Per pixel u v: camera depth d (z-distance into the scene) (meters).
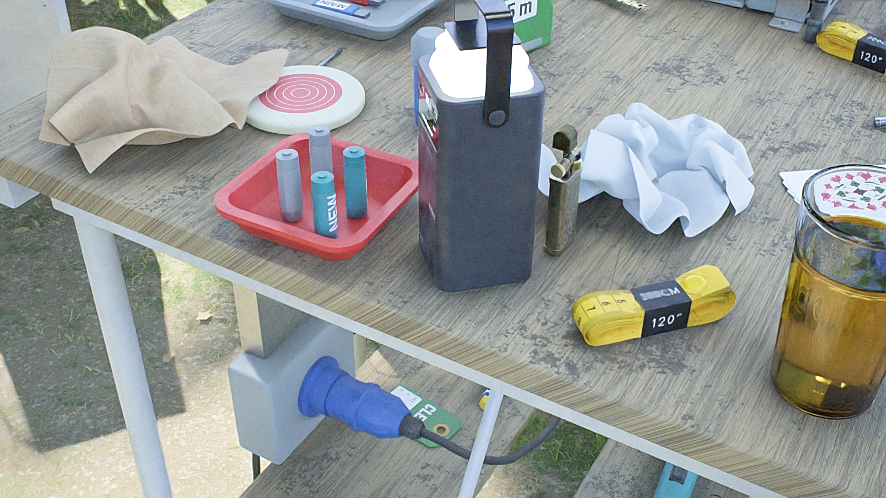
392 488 1.185
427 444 1.235
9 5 1.922
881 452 0.529
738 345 0.593
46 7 1.952
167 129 0.731
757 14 0.964
